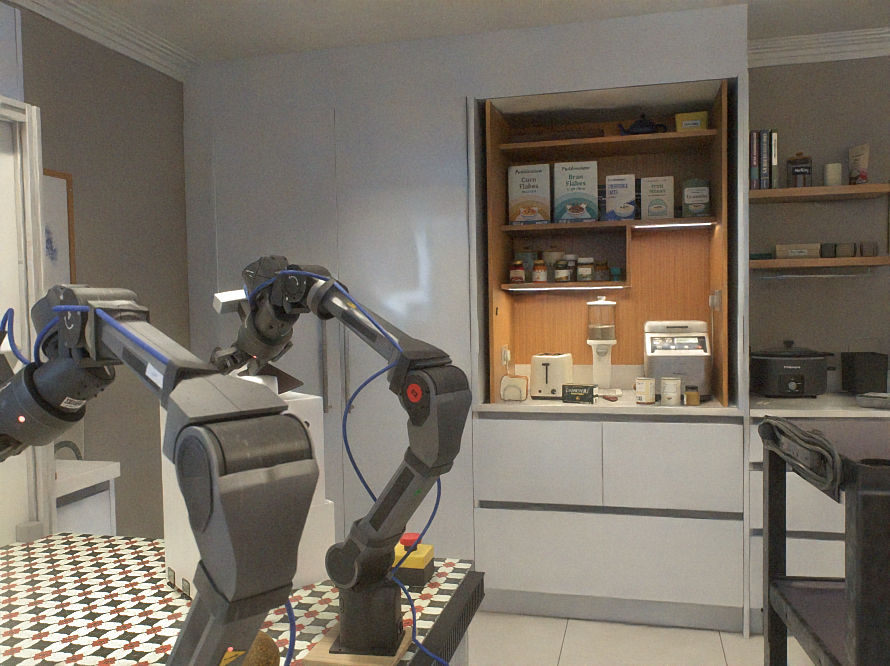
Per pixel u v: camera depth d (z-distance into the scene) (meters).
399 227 3.270
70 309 0.676
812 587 1.758
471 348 3.217
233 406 0.555
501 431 3.202
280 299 1.134
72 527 1.995
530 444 3.175
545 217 3.456
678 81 2.966
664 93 3.129
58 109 2.771
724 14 2.942
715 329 3.288
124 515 3.109
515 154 3.517
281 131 3.383
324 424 3.398
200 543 0.526
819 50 3.362
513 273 3.439
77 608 1.269
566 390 3.211
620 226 3.315
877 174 3.349
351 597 1.064
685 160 3.532
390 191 3.272
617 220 3.377
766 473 1.781
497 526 3.226
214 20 2.996
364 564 1.056
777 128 3.439
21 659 1.087
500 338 3.385
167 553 1.352
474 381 3.147
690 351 3.153
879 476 1.244
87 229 2.913
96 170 2.963
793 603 1.668
